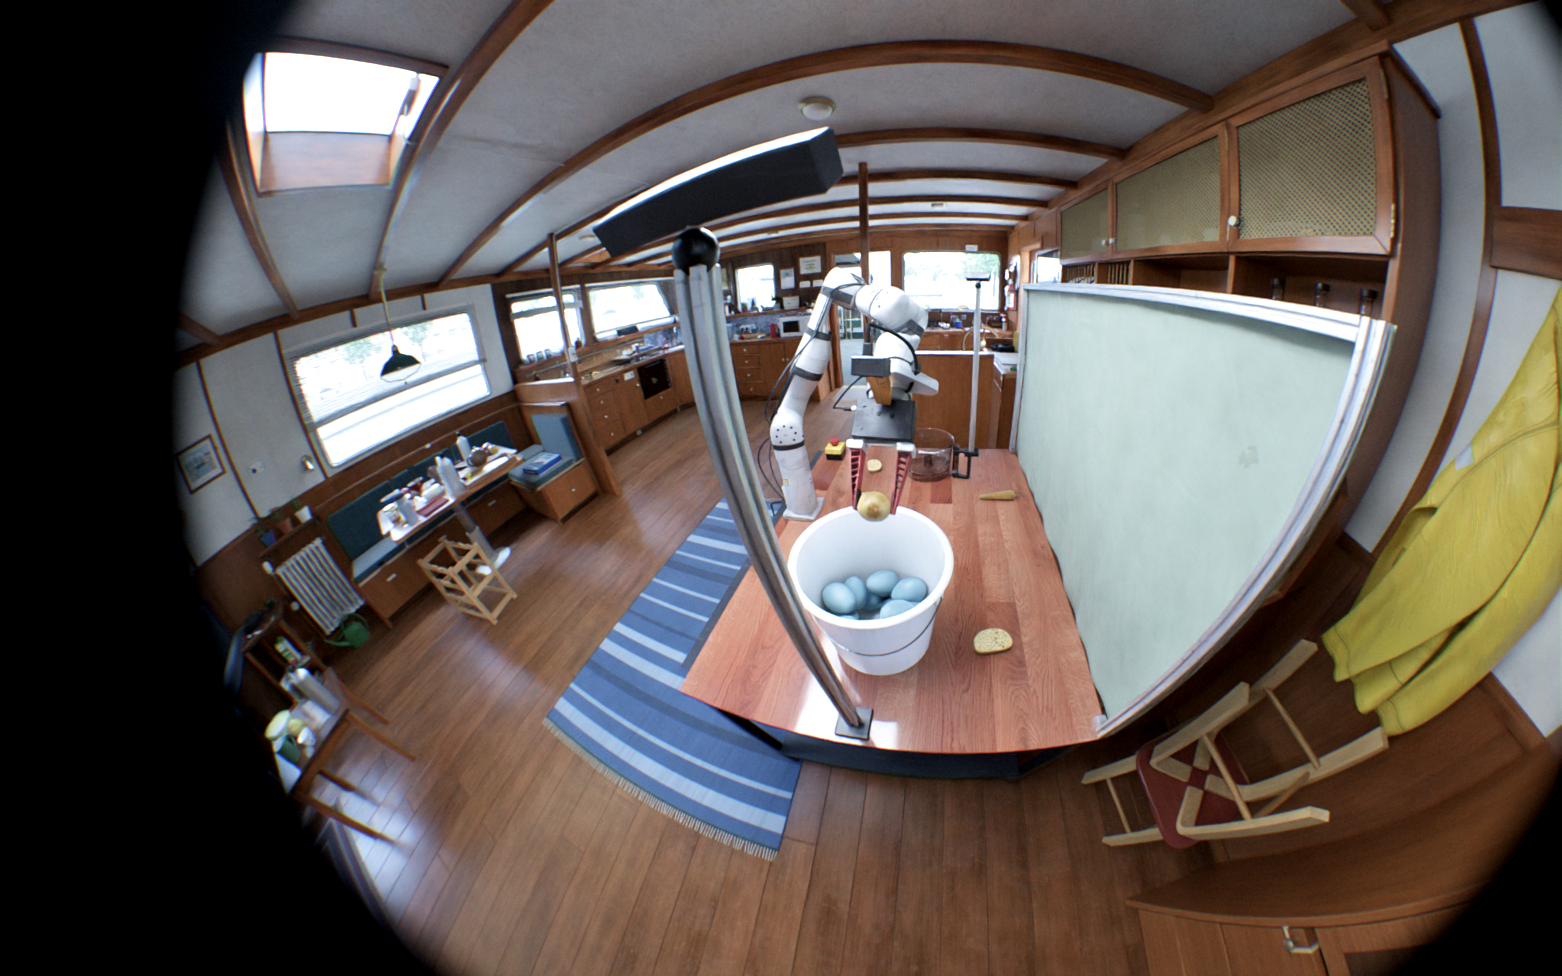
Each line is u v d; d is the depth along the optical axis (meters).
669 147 0.908
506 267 1.355
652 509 1.957
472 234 0.670
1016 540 0.843
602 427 2.554
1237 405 0.241
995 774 0.557
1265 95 0.241
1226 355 0.254
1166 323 0.363
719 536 1.795
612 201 1.214
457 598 0.558
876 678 0.484
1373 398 0.090
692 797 0.463
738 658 0.486
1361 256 0.191
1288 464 0.172
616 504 1.937
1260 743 0.305
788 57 0.579
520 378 1.761
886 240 3.933
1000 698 0.435
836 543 0.598
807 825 0.477
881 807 0.563
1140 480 0.425
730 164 0.102
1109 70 0.542
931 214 2.871
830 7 0.411
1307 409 0.154
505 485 1.360
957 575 0.738
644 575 1.379
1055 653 0.509
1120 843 0.318
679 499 2.117
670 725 0.685
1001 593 0.675
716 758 0.624
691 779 0.521
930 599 0.407
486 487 1.188
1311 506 0.130
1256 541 0.196
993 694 0.444
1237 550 0.219
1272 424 0.195
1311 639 0.315
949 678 0.483
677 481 2.346
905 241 3.928
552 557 1.271
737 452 0.176
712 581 1.447
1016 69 0.672
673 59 0.439
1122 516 0.469
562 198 0.908
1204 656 0.204
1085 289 0.588
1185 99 0.537
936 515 0.964
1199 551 0.277
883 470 1.213
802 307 4.143
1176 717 0.651
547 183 0.672
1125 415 0.484
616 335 3.106
